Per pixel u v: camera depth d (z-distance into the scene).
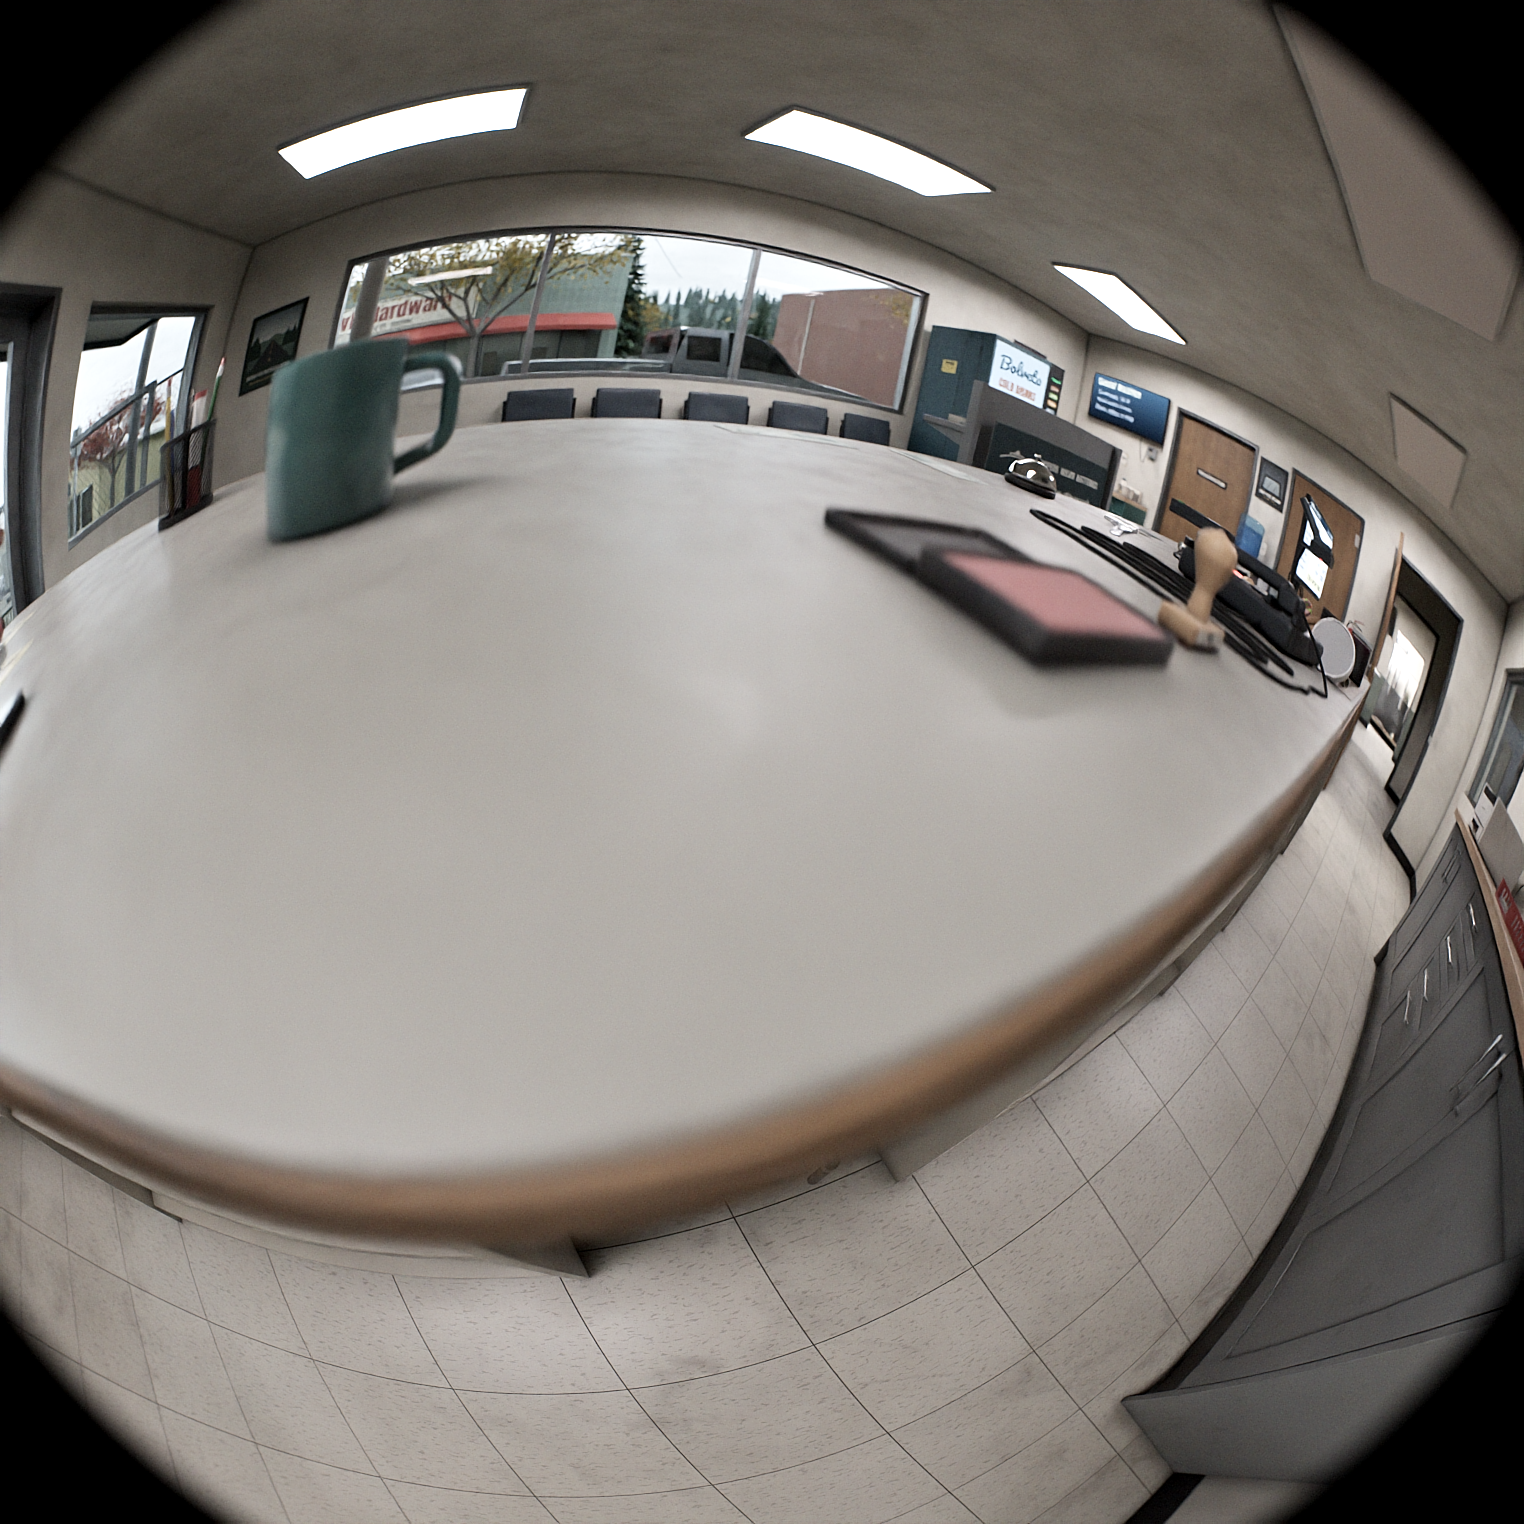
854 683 0.149
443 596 0.159
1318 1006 1.047
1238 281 0.969
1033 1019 0.077
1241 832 0.128
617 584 0.178
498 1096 0.057
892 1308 0.573
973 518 0.391
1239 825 0.130
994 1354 0.441
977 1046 0.073
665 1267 0.625
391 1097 0.052
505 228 2.103
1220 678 0.243
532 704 0.121
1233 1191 0.608
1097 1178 0.761
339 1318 0.284
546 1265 0.329
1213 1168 0.694
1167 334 2.590
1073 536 0.458
